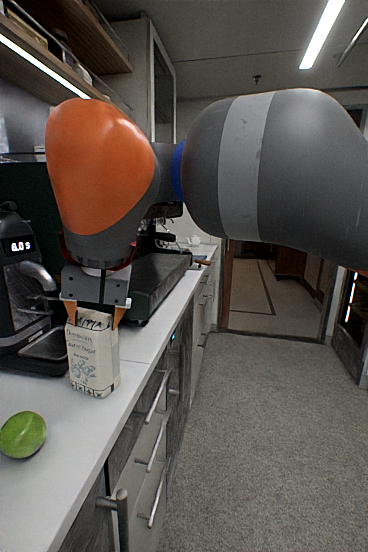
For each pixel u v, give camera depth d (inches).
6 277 22.03
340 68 67.31
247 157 8.17
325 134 7.66
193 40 56.65
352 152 7.74
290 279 188.80
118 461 20.62
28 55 28.69
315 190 7.93
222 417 65.18
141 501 27.68
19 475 14.38
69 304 17.98
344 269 91.75
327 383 78.24
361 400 71.54
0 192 29.32
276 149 7.83
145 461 24.28
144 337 29.46
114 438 17.54
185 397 52.85
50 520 12.36
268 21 50.51
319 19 49.39
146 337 29.47
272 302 143.32
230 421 64.01
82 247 13.96
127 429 22.05
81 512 15.56
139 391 21.91
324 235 8.56
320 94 8.13
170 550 39.98
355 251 8.55
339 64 59.82
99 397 19.95
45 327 27.26
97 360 19.03
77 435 16.91
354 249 8.51
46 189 28.03
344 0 44.58
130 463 23.41
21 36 25.79
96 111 10.74
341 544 40.97
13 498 13.26
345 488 49.12
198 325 65.29
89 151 10.89
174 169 13.84
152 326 32.14
